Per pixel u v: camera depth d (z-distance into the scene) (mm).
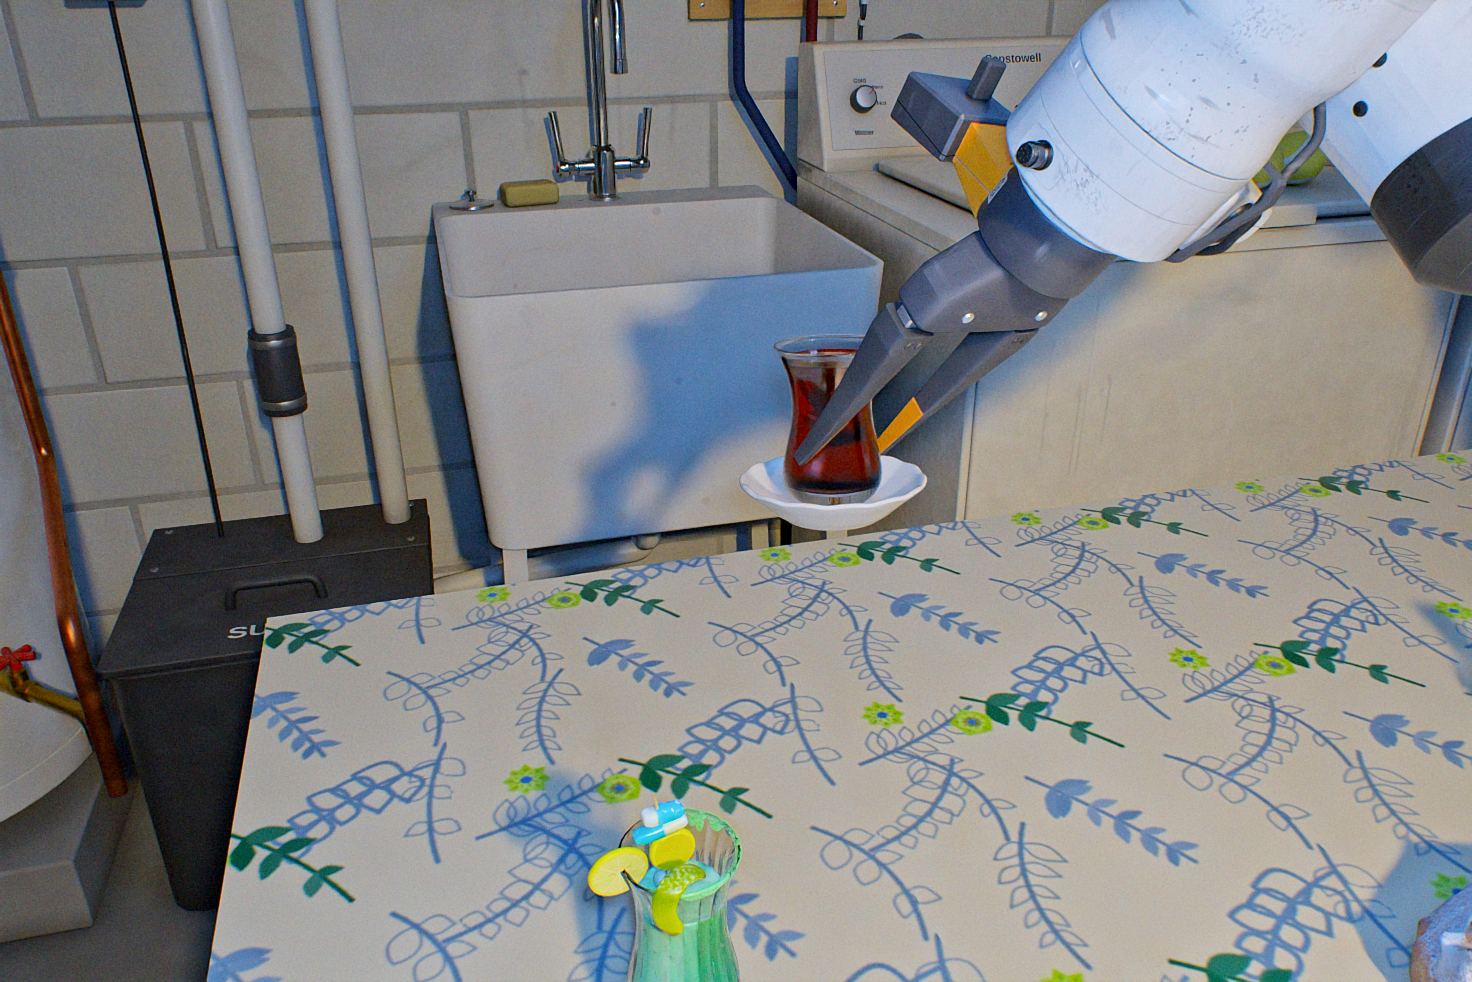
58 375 1779
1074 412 1376
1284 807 741
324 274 1820
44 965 1521
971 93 519
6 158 1641
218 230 1753
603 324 1351
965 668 888
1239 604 972
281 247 1789
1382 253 1398
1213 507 1143
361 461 1963
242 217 1515
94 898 1594
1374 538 1080
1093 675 878
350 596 1579
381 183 1786
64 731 1608
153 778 1501
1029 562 1042
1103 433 1400
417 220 1823
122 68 1626
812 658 902
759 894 675
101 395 1808
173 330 1795
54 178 1667
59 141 1649
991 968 625
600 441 1421
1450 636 924
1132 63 406
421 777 774
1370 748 795
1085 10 1967
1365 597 981
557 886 682
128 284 1752
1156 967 624
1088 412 1382
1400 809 738
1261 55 380
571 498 1447
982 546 1071
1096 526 1107
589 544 2143
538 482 1425
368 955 636
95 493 1868
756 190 1882
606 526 1480
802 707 843
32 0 1573
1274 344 1412
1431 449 1552
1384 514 1126
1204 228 458
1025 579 1014
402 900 673
